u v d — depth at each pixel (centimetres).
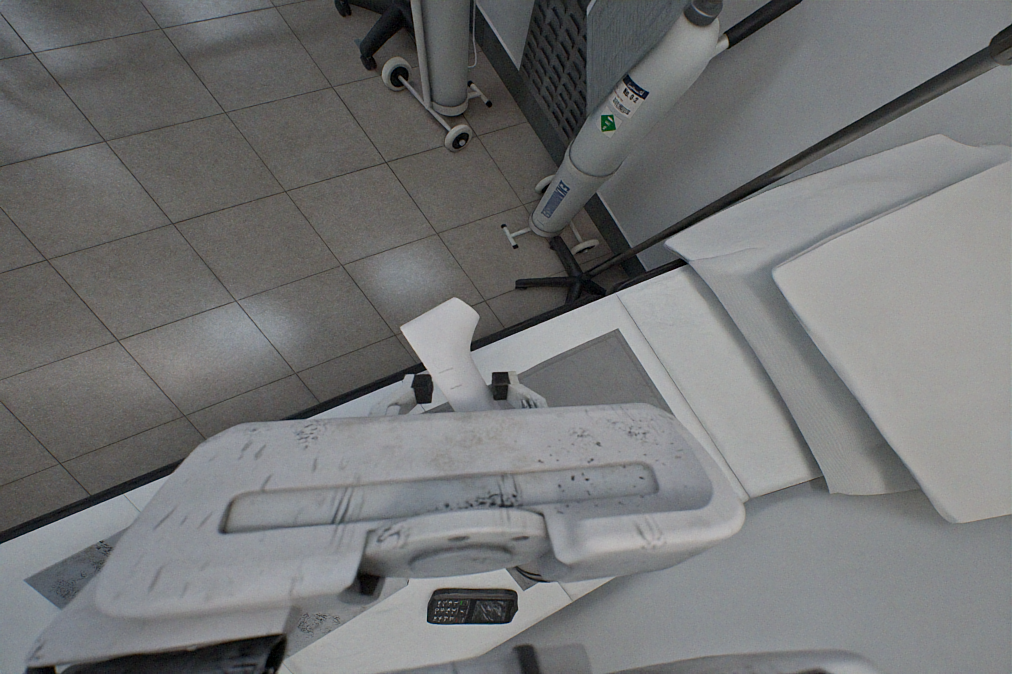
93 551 36.3
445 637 44.7
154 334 102.2
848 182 41.0
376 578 10.1
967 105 43.2
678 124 77.1
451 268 119.3
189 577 7.6
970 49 40.6
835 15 47.8
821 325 34.7
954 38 41.0
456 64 94.4
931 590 35.0
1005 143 42.6
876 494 48.1
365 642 42.8
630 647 41.1
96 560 36.4
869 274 33.7
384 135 114.8
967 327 33.6
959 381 34.2
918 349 33.9
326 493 10.1
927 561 37.6
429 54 91.9
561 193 90.0
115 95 100.1
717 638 38.4
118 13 100.2
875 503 46.8
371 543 8.4
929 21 41.8
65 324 98.0
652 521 8.7
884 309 33.9
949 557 37.2
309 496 10.0
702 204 84.9
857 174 42.1
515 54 108.3
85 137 98.8
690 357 50.2
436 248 118.3
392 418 13.2
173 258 103.1
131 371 101.2
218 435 11.9
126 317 100.9
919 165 39.4
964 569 35.6
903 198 36.1
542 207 103.6
